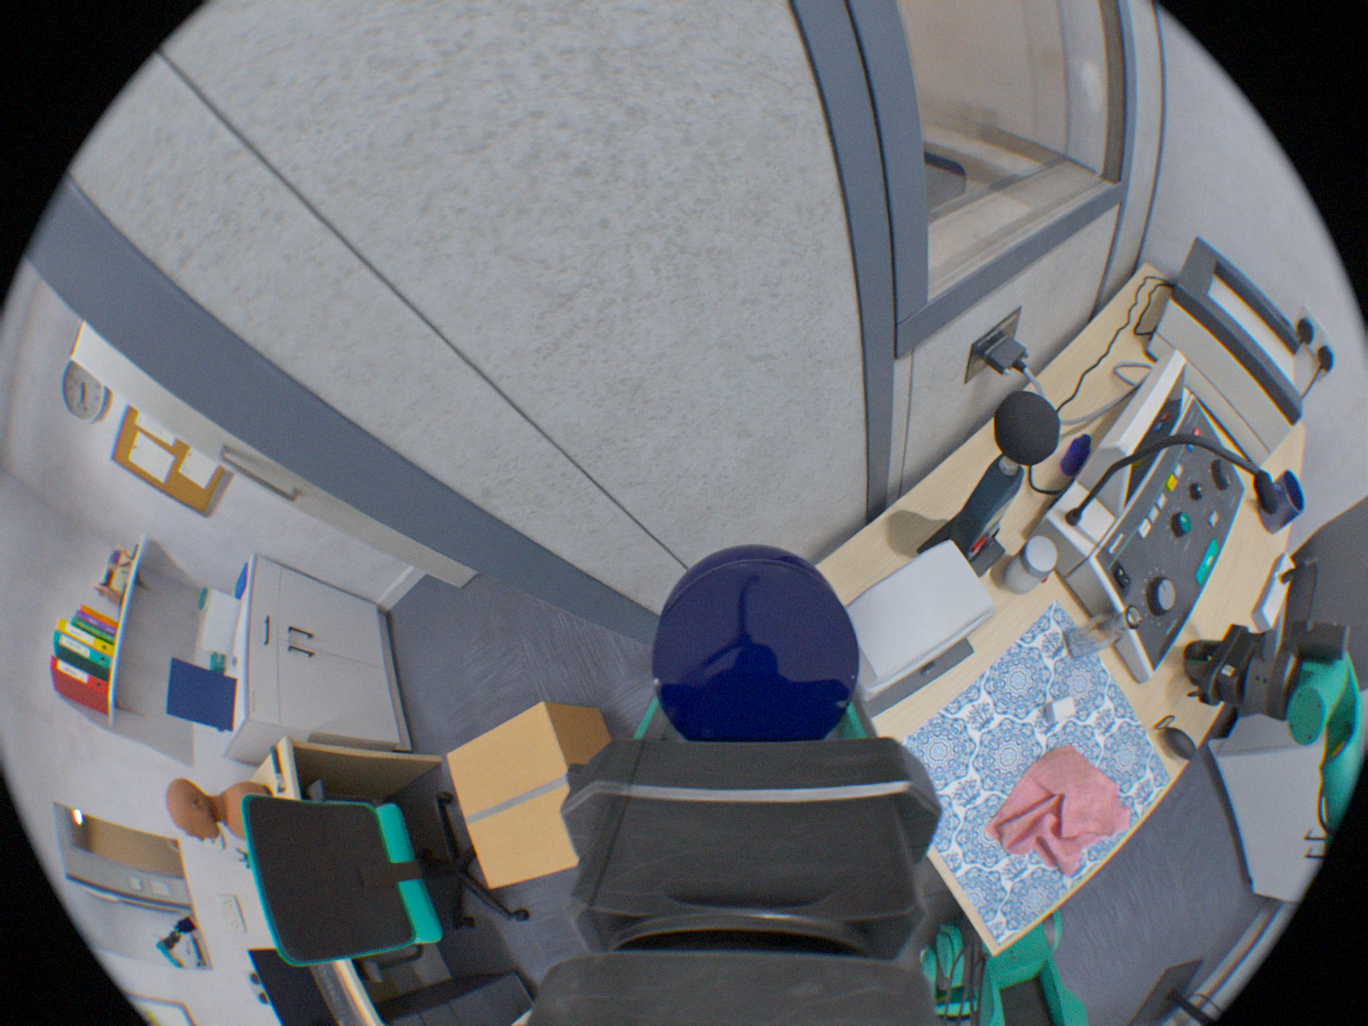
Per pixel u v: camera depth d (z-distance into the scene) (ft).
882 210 0.705
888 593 1.024
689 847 0.301
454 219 0.432
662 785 0.368
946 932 1.454
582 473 0.916
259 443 0.459
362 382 0.524
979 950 1.132
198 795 2.058
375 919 2.137
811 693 0.535
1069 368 1.703
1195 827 1.480
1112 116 0.584
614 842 0.309
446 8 0.182
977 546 1.393
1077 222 0.978
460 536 0.839
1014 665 1.406
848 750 0.386
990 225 1.078
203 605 3.719
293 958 1.193
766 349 0.900
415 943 2.670
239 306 0.321
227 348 0.337
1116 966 1.212
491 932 3.856
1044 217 1.003
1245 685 0.537
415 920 2.672
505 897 4.024
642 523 1.147
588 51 0.317
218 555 3.969
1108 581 1.150
